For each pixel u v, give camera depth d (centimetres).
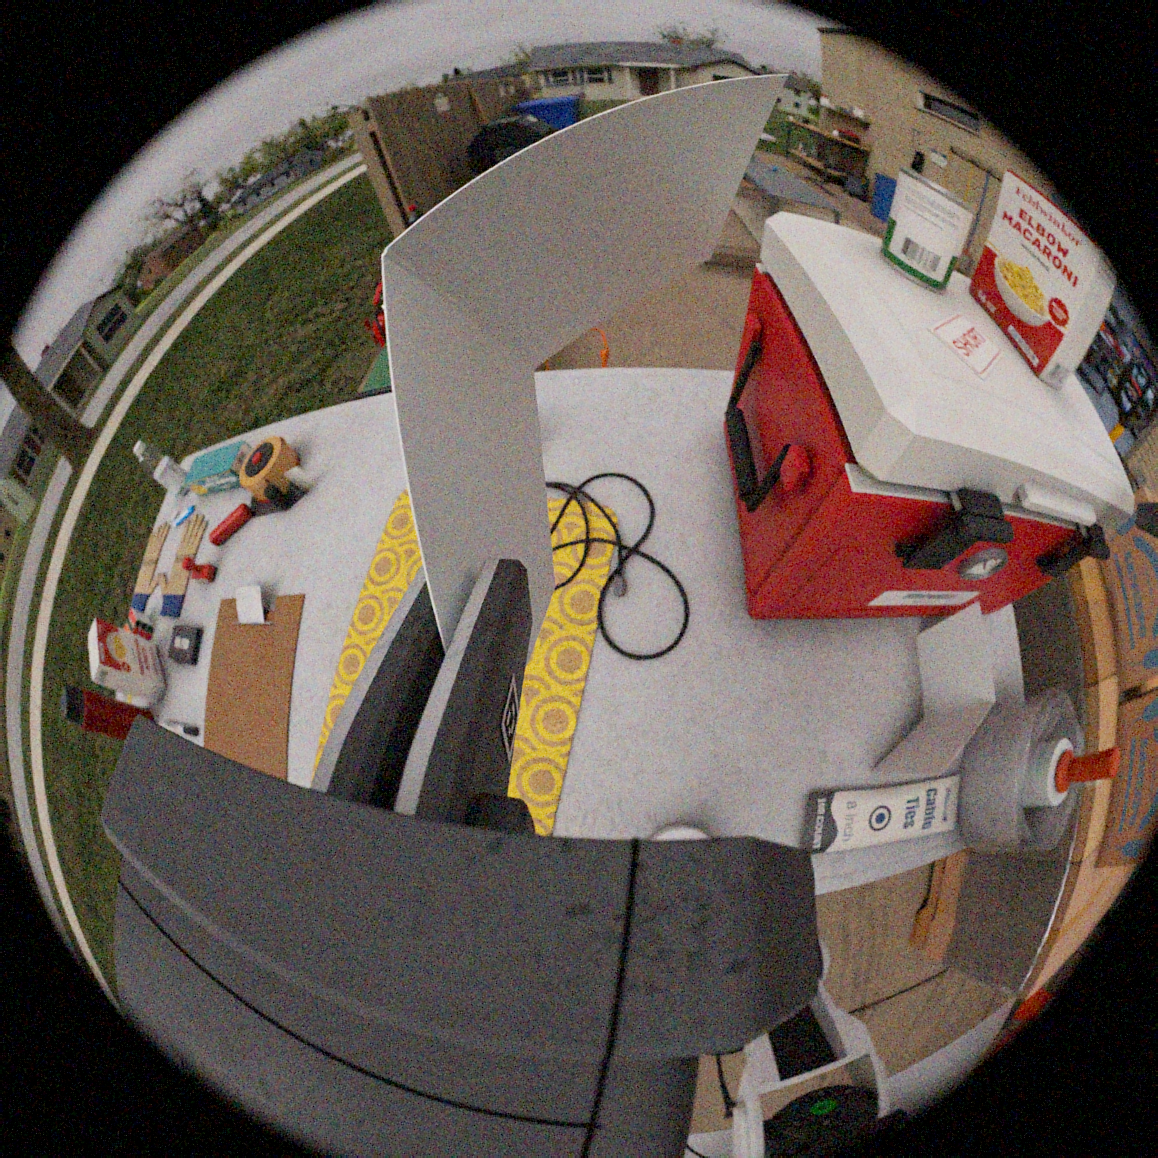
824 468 25.4
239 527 62.5
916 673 42.4
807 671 44.7
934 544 22.3
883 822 35.2
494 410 12.2
